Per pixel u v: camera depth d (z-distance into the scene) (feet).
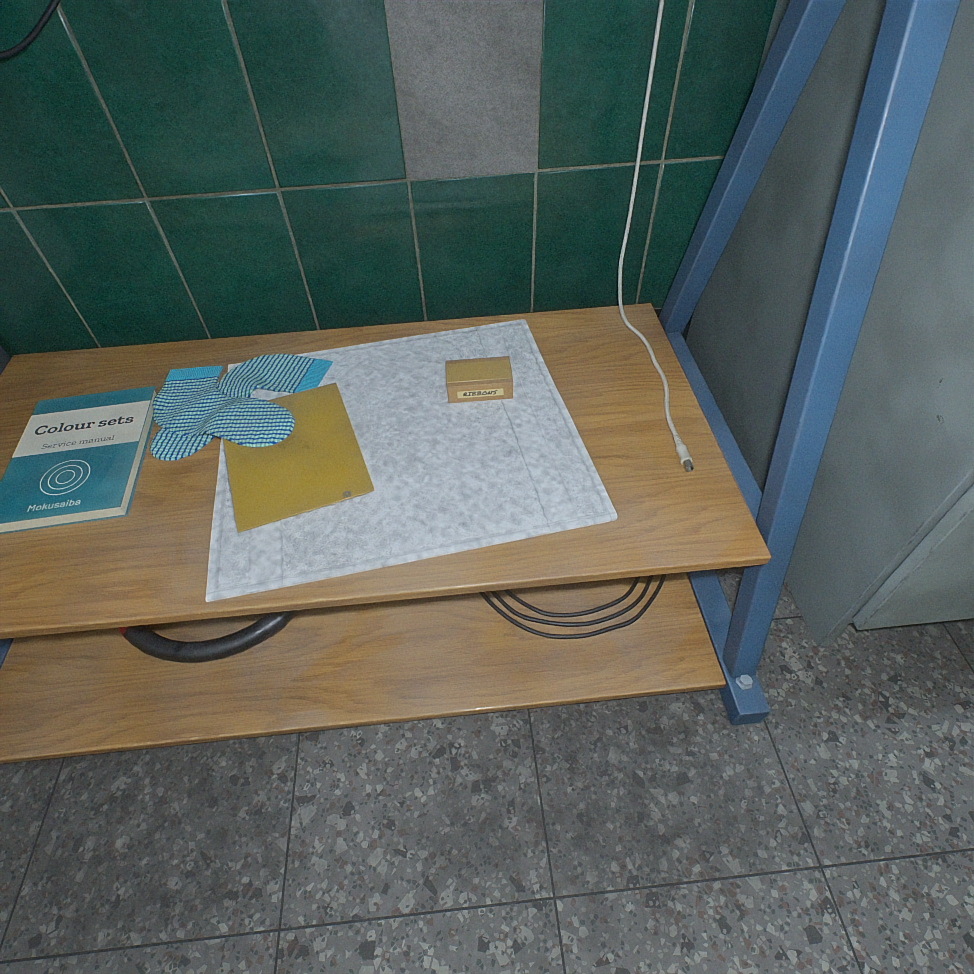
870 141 1.445
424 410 2.575
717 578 2.861
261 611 2.032
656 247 3.494
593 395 2.625
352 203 3.146
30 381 2.810
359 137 2.912
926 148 1.894
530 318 3.004
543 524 2.169
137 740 2.461
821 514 2.633
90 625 1.999
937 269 1.894
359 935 2.132
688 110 2.956
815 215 2.483
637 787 2.410
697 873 2.218
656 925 2.123
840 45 2.241
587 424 2.511
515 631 2.718
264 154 2.931
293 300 3.536
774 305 2.856
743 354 3.204
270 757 2.529
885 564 2.256
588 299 3.715
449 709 2.502
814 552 2.713
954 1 1.284
